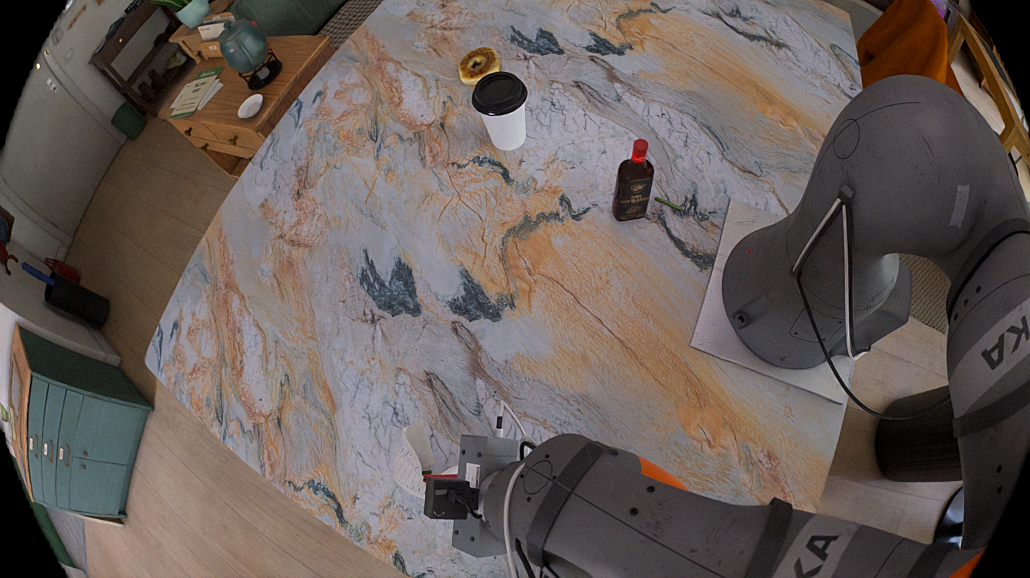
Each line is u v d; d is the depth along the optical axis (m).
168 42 2.325
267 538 1.256
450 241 0.716
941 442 0.751
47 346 1.071
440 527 0.559
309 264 0.740
